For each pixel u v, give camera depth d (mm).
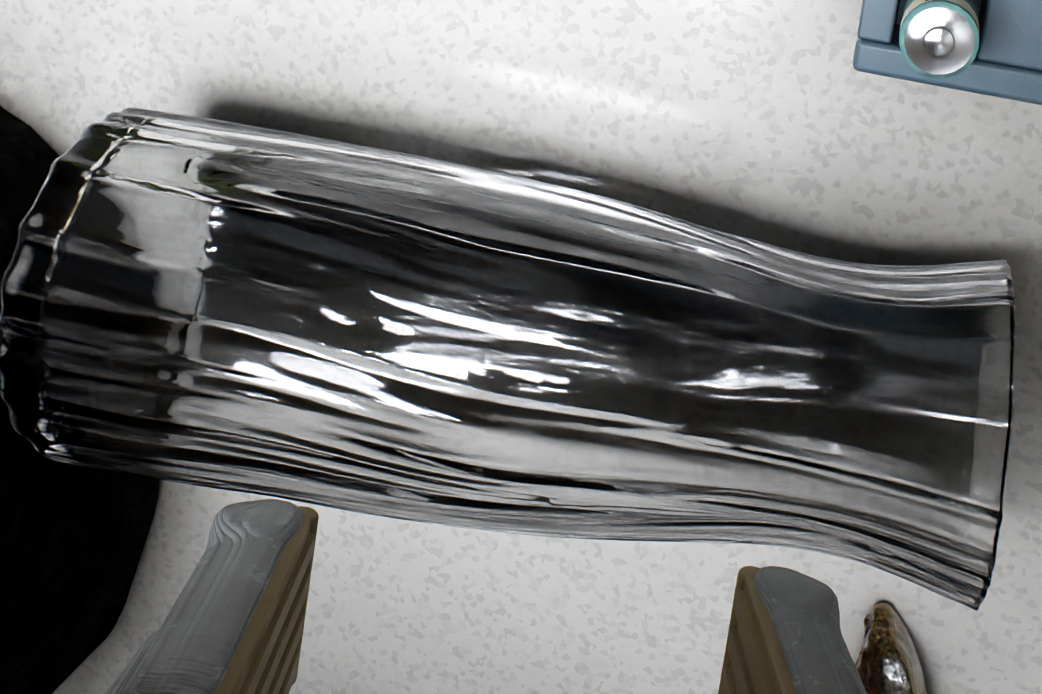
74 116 356
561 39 316
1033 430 304
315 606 366
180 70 345
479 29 321
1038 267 297
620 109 316
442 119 328
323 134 338
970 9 245
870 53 272
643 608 339
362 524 357
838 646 167
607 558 339
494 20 320
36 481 305
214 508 369
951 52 240
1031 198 294
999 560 312
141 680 140
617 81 315
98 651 389
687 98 311
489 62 322
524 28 318
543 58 318
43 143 358
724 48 306
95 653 390
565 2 314
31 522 305
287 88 338
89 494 325
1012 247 298
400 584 357
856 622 325
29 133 358
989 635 316
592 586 342
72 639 347
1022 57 264
